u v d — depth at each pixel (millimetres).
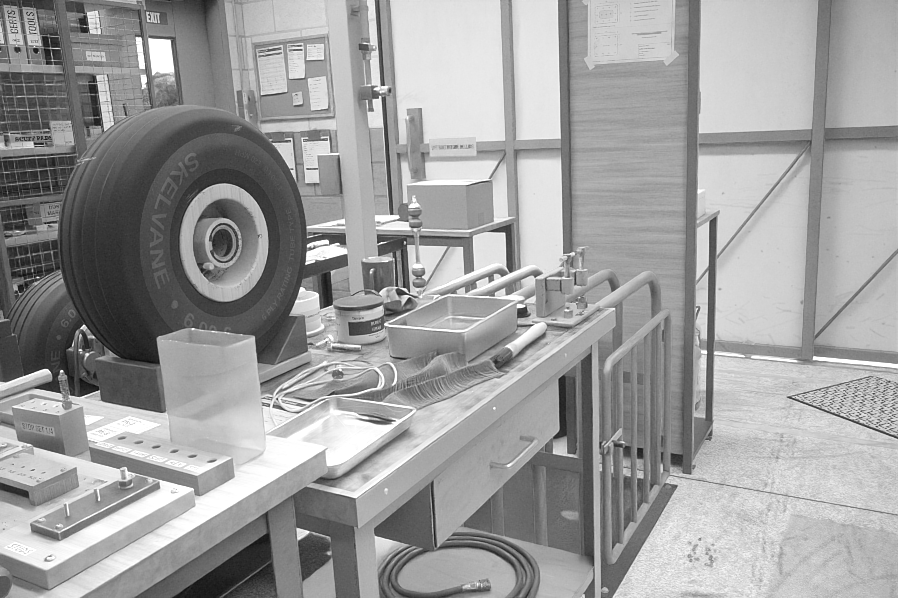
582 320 1633
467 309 1625
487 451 1298
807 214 3601
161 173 1119
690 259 2511
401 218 3262
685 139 2456
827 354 3712
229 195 1244
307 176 4902
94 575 628
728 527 2324
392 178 4626
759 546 2216
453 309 1640
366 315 1524
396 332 1418
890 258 3505
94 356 1993
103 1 3521
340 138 2007
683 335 2595
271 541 831
